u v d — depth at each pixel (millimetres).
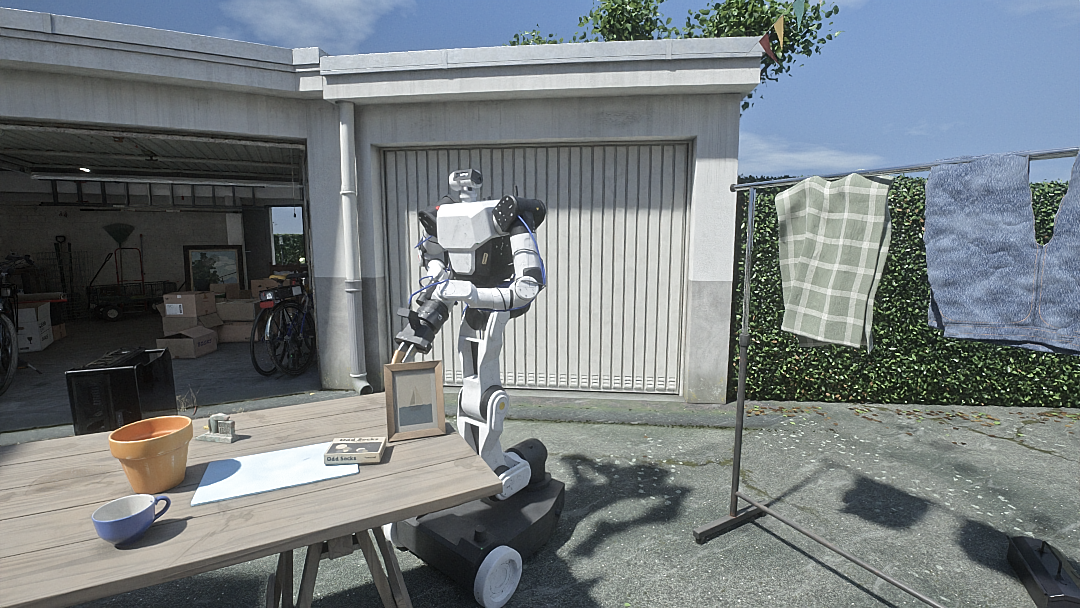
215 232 9294
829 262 1552
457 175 1655
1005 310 1146
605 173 3582
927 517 2058
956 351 3379
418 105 3513
